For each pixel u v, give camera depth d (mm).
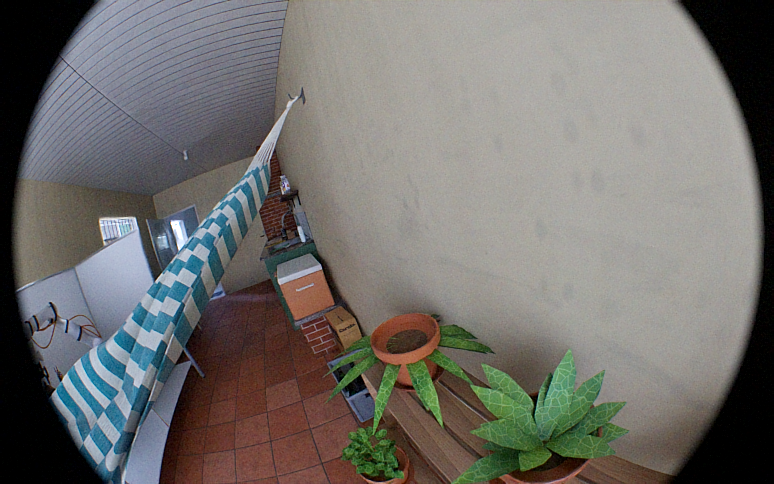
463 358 572
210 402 1339
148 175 2450
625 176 156
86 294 959
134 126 1214
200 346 2346
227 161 4048
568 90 177
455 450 297
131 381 220
